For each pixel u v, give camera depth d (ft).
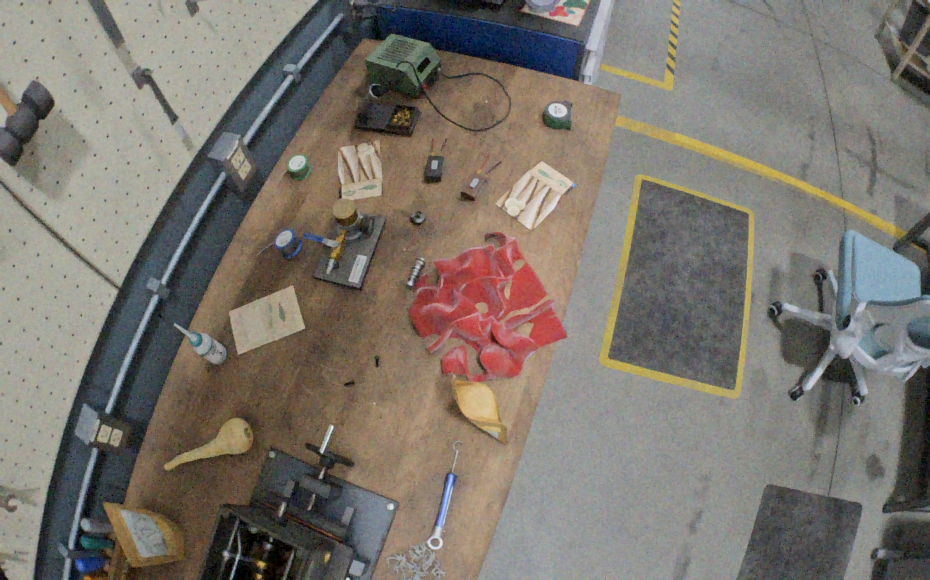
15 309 1.597
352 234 3.481
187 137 2.653
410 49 3.981
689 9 9.379
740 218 7.044
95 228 2.096
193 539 2.602
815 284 6.609
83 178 1.914
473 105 4.071
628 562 5.105
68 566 1.926
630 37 8.804
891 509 4.797
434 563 2.636
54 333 1.905
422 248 3.509
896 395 5.779
